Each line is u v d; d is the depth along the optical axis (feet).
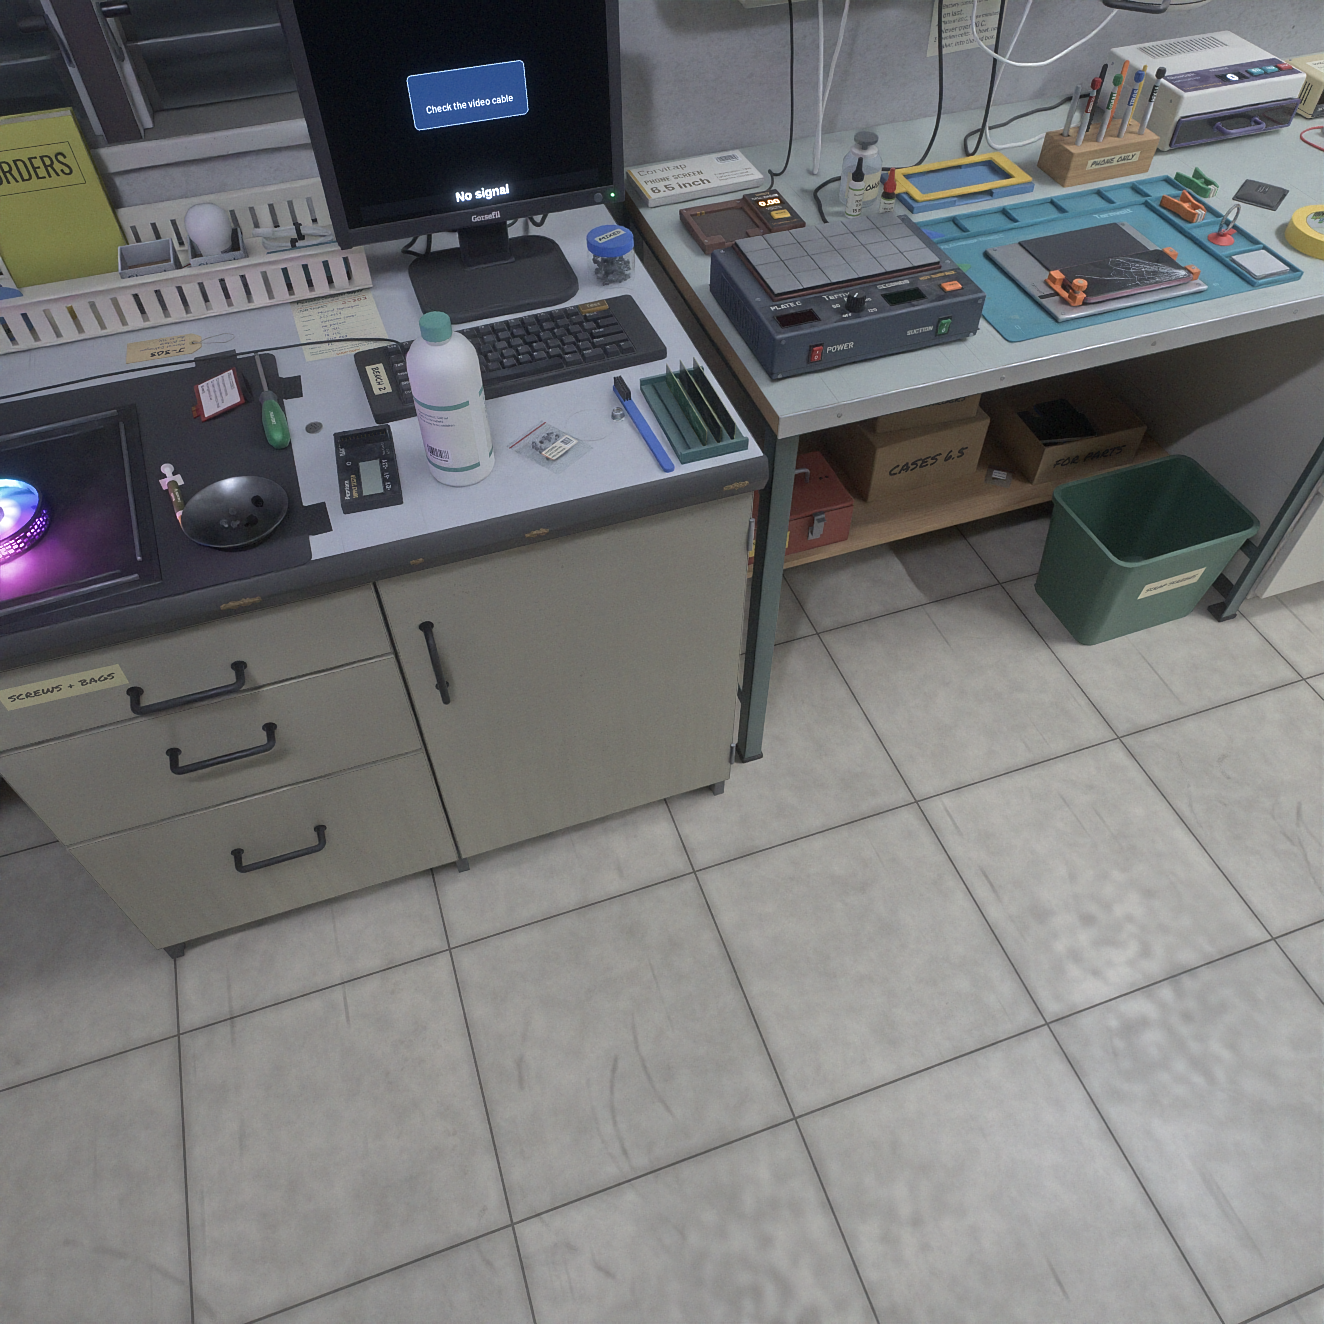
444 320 3.316
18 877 5.511
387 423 3.957
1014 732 6.070
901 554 7.017
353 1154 4.624
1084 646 6.487
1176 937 5.253
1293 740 6.021
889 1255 4.358
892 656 6.445
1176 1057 4.872
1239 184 5.122
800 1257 4.355
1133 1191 4.508
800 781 5.864
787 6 4.983
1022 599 6.746
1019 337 4.277
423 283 4.504
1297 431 5.838
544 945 5.247
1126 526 6.740
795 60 5.187
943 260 4.273
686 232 4.859
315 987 5.115
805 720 6.136
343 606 3.741
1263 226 4.860
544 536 3.722
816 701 6.225
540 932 5.292
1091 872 5.488
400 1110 4.742
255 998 5.082
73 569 3.448
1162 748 5.991
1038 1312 4.224
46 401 4.043
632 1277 4.313
